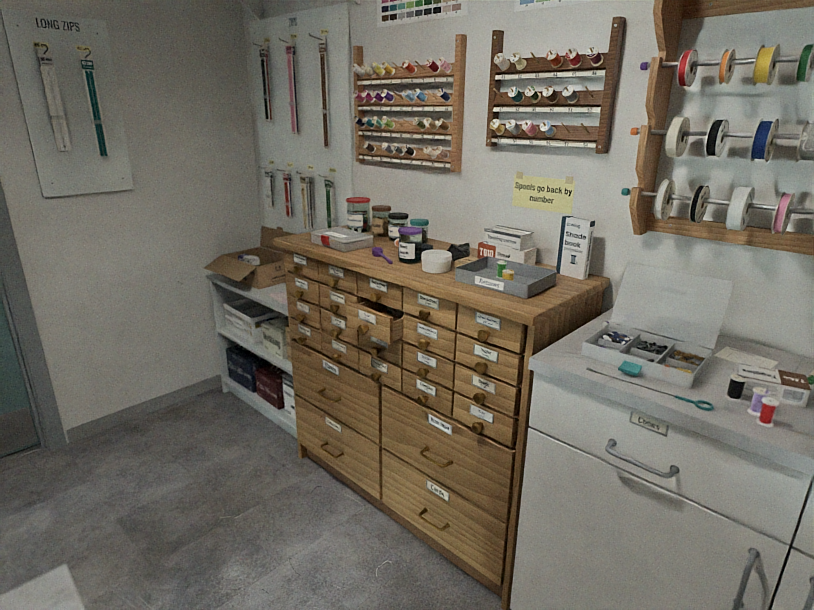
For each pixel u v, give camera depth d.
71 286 2.208
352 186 2.194
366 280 1.643
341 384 1.883
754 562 0.976
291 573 1.704
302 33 2.169
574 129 1.465
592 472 1.176
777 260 1.228
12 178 1.975
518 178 1.649
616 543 1.178
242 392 2.629
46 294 2.149
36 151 1.993
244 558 1.759
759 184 1.217
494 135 1.634
